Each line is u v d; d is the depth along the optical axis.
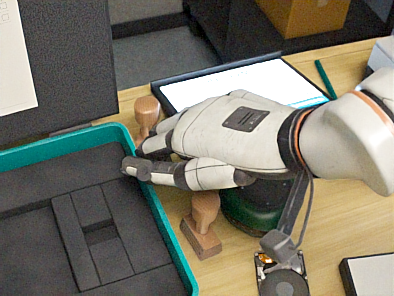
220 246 0.752
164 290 0.655
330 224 0.811
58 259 0.691
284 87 0.914
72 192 0.735
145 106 0.792
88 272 0.663
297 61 1.035
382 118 0.396
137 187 0.747
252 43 2.148
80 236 0.694
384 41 0.892
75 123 0.756
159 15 2.448
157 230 0.708
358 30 2.260
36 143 0.740
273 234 0.434
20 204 0.716
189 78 0.955
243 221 0.757
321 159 0.455
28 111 0.712
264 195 0.763
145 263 0.677
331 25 2.216
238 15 1.912
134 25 2.424
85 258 0.675
